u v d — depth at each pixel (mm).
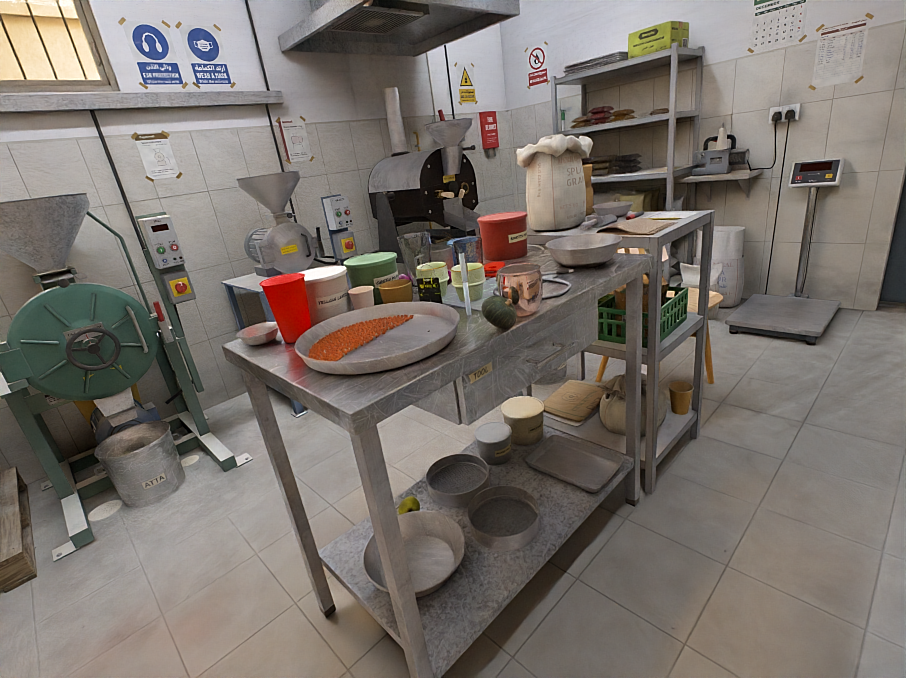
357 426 681
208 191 2565
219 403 2806
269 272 2567
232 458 2107
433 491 1427
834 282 2842
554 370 2425
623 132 3429
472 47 3683
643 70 3192
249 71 2603
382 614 1101
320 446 2203
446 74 3553
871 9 2352
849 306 2830
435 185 2737
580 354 2132
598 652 1146
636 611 1231
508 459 1578
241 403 2768
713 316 2944
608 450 1559
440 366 780
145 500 1938
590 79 3254
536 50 3688
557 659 1144
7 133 1993
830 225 2762
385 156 3306
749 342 2597
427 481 1493
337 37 2909
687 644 1135
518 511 1336
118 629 1402
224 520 1801
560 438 1625
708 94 2971
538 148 1494
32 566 1662
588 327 1161
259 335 990
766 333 2609
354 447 745
